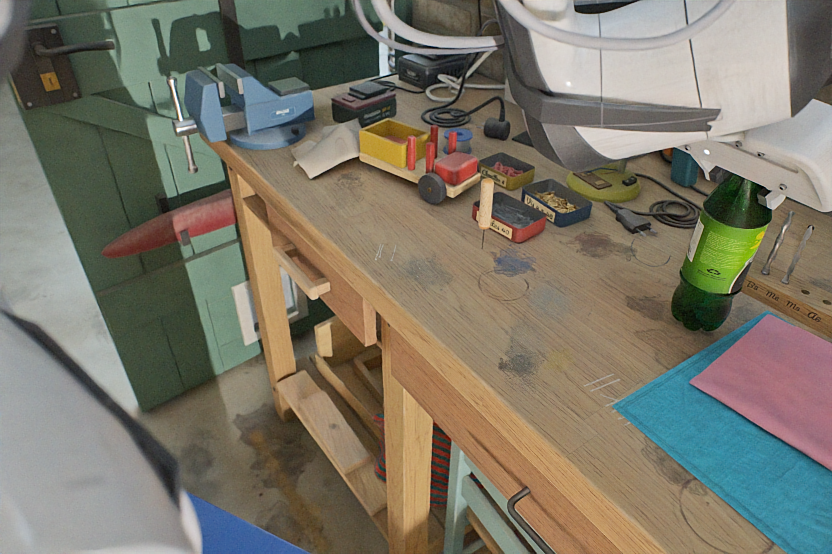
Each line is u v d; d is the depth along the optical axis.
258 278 1.378
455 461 1.028
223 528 0.502
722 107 0.341
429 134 0.952
